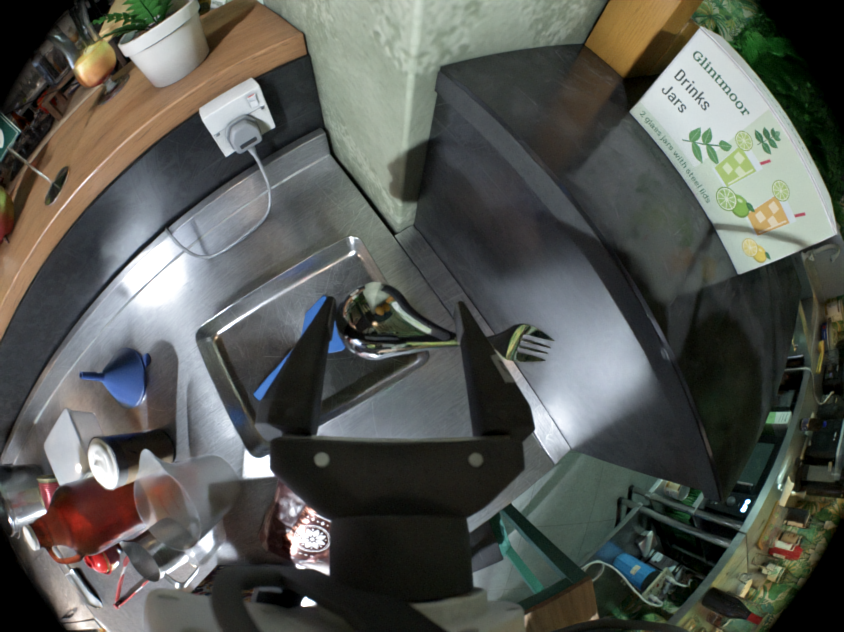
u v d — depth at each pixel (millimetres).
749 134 121
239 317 452
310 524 372
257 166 444
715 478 171
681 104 166
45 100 357
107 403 401
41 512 255
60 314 318
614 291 207
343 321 170
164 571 275
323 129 483
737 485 746
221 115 298
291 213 497
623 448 313
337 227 499
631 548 1094
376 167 405
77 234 264
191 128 302
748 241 176
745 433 175
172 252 446
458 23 169
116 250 356
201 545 378
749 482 697
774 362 194
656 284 187
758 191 142
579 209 194
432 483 106
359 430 447
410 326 174
